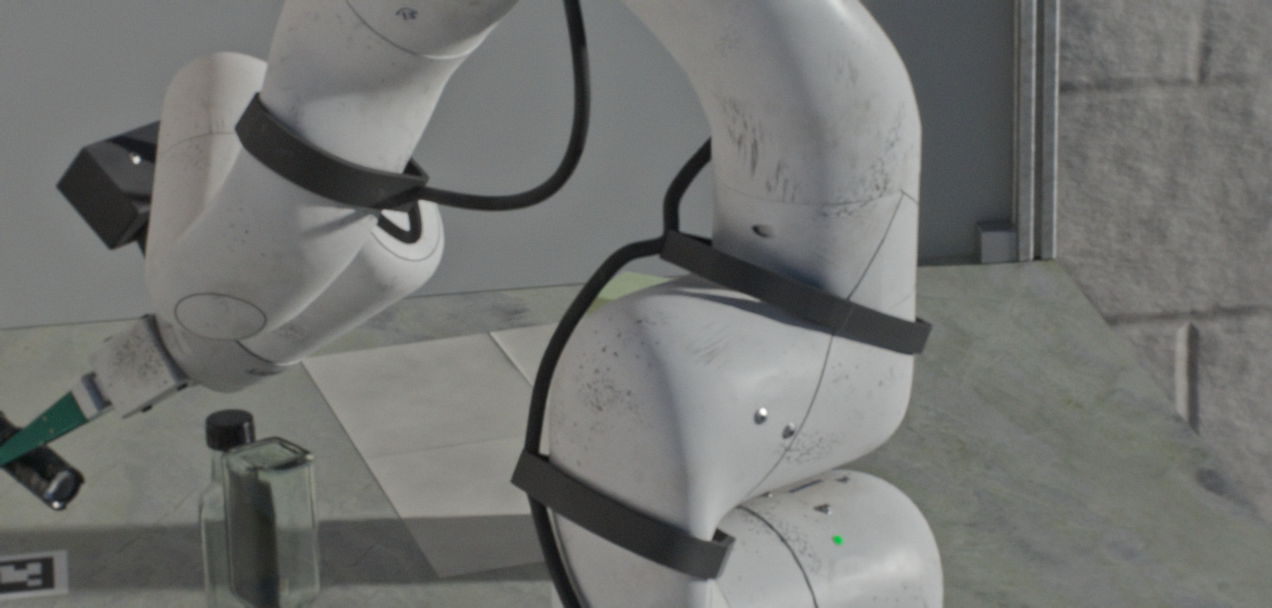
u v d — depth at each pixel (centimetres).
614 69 263.7
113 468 236.8
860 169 134.3
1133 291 280.7
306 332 167.4
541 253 268.0
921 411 242.0
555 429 137.6
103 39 257.1
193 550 223.2
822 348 135.9
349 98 150.6
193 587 217.8
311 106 150.5
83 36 256.8
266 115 150.4
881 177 135.0
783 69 131.8
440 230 167.1
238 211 152.3
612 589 136.4
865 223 135.4
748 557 139.4
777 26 131.0
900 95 134.7
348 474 234.5
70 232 261.8
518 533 224.1
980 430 238.4
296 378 251.9
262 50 259.1
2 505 231.3
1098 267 279.5
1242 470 287.8
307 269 154.9
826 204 134.6
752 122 133.7
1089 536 220.9
